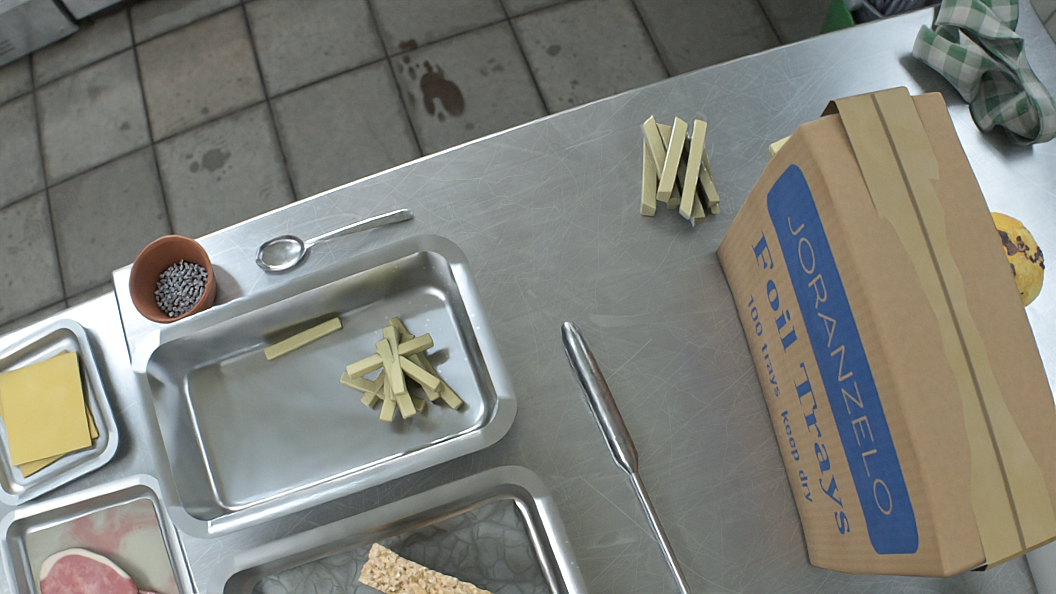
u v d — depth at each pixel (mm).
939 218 475
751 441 692
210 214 1700
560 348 712
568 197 743
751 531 675
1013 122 729
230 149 1734
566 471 688
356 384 691
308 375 704
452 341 710
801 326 568
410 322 714
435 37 1790
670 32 1790
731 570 668
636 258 730
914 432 445
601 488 685
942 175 481
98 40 1807
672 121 760
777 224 570
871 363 475
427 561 667
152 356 649
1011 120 728
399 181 748
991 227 472
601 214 739
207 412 697
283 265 727
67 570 693
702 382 704
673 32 1790
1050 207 740
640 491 668
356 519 641
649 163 737
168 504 619
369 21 1802
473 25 1796
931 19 788
